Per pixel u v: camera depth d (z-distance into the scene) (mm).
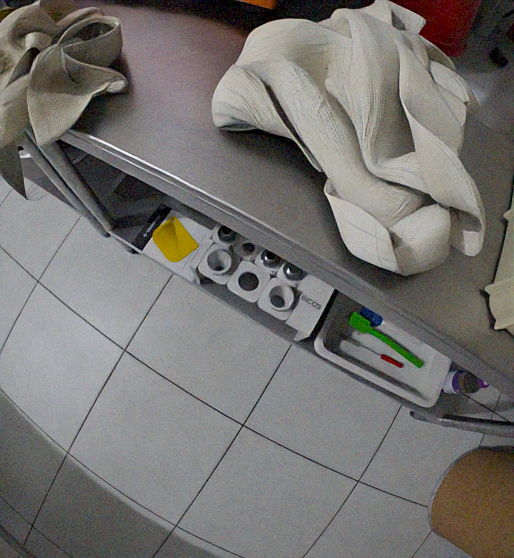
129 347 1041
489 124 284
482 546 559
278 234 236
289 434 993
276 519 911
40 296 1066
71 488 894
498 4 268
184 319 1073
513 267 207
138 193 940
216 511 912
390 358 832
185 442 972
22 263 1094
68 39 232
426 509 917
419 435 997
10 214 1145
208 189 241
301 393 1028
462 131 195
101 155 278
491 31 340
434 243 194
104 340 1042
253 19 305
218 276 726
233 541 882
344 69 230
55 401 975
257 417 1004
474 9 239
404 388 821
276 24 207
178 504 912
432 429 1003
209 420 995
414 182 196
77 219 1147
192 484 935
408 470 963
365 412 1017
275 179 246
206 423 992
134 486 919
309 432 996
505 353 218
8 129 227
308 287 728
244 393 1022
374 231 182
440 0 239
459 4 234
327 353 773
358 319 827
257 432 991
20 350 1011
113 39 223
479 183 259
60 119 235
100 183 968
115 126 256
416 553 861
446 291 230
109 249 1122
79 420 966
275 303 875
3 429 925
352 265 231
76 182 647
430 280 231
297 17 311
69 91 248
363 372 764
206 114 261
